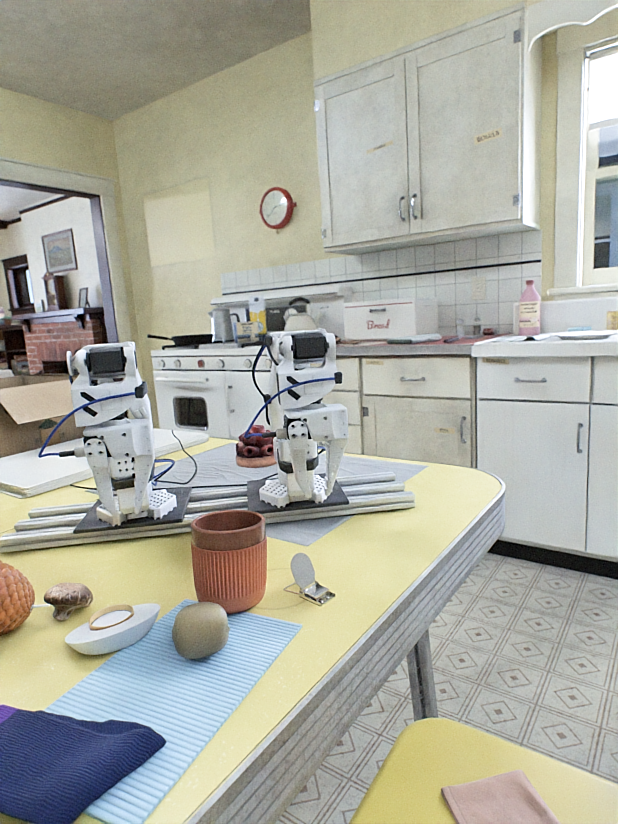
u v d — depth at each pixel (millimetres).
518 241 2468
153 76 3299
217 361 2777
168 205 3775
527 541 2097
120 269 4053
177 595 585
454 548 665
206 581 522
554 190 2351
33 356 6595
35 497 967
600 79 2192
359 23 2426
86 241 5845
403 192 2426
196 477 1027
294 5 2643
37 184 3512
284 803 392
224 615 466
